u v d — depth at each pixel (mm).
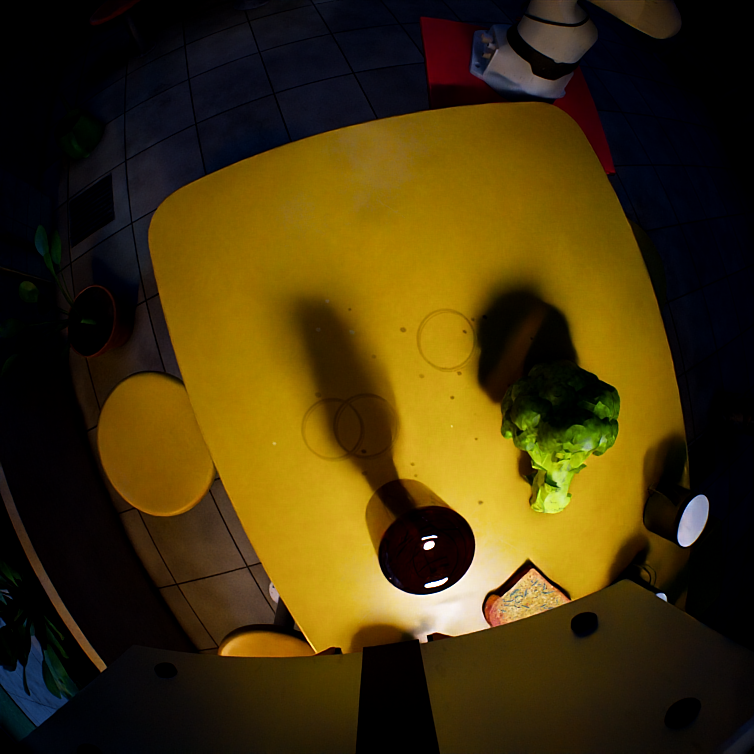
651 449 524
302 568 468
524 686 55
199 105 1091
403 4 1154
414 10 1162
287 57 1119
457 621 497
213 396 446
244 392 451
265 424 455
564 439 355
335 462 467
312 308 456
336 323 460
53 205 1026
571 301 494
